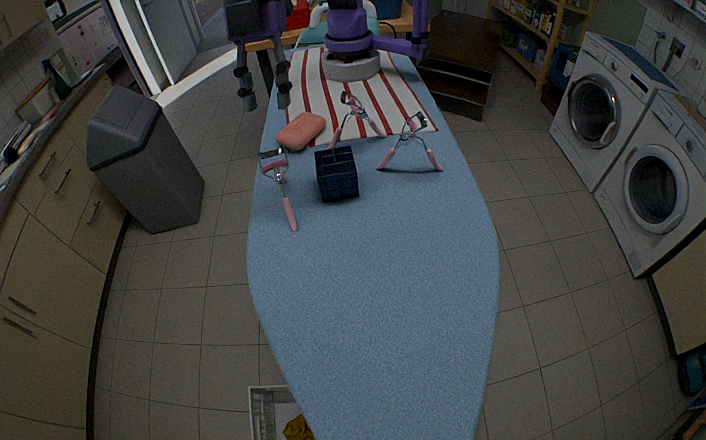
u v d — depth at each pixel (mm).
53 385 698
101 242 1283
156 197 1319
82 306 1050
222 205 1630
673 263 839
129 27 1984
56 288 894
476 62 1561
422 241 399
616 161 1207
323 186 420
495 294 345
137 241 1535
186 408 992
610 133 1143
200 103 2385
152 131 1158
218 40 3494
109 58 3123
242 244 1465
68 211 1040
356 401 289
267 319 352
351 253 398
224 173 1784
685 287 742
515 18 2057
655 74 847
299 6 932
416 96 597
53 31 1036
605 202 1330
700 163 595
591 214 1379
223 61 2927
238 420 972
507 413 900
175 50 2704
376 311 349
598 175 1345
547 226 1369
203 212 1613
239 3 222
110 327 1212
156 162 1177
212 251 1454
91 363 1041
